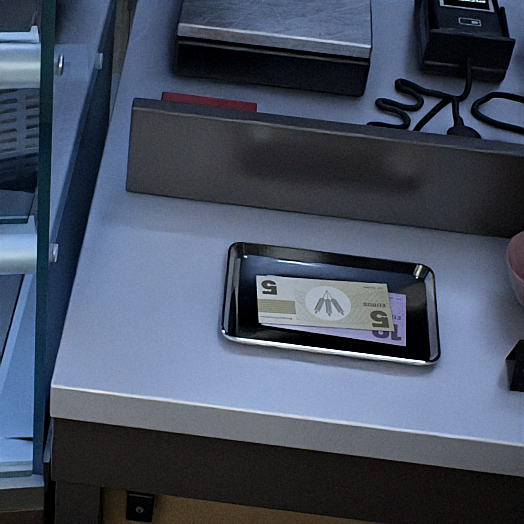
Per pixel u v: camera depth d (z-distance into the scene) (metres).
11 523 1.328
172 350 1.157
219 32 1.426
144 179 1.301
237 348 1.165
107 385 1.120
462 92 1.492
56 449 1.201
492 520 1.204
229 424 1.125
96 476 1.220
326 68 1.439
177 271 1.233
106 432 1.179
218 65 1.450
